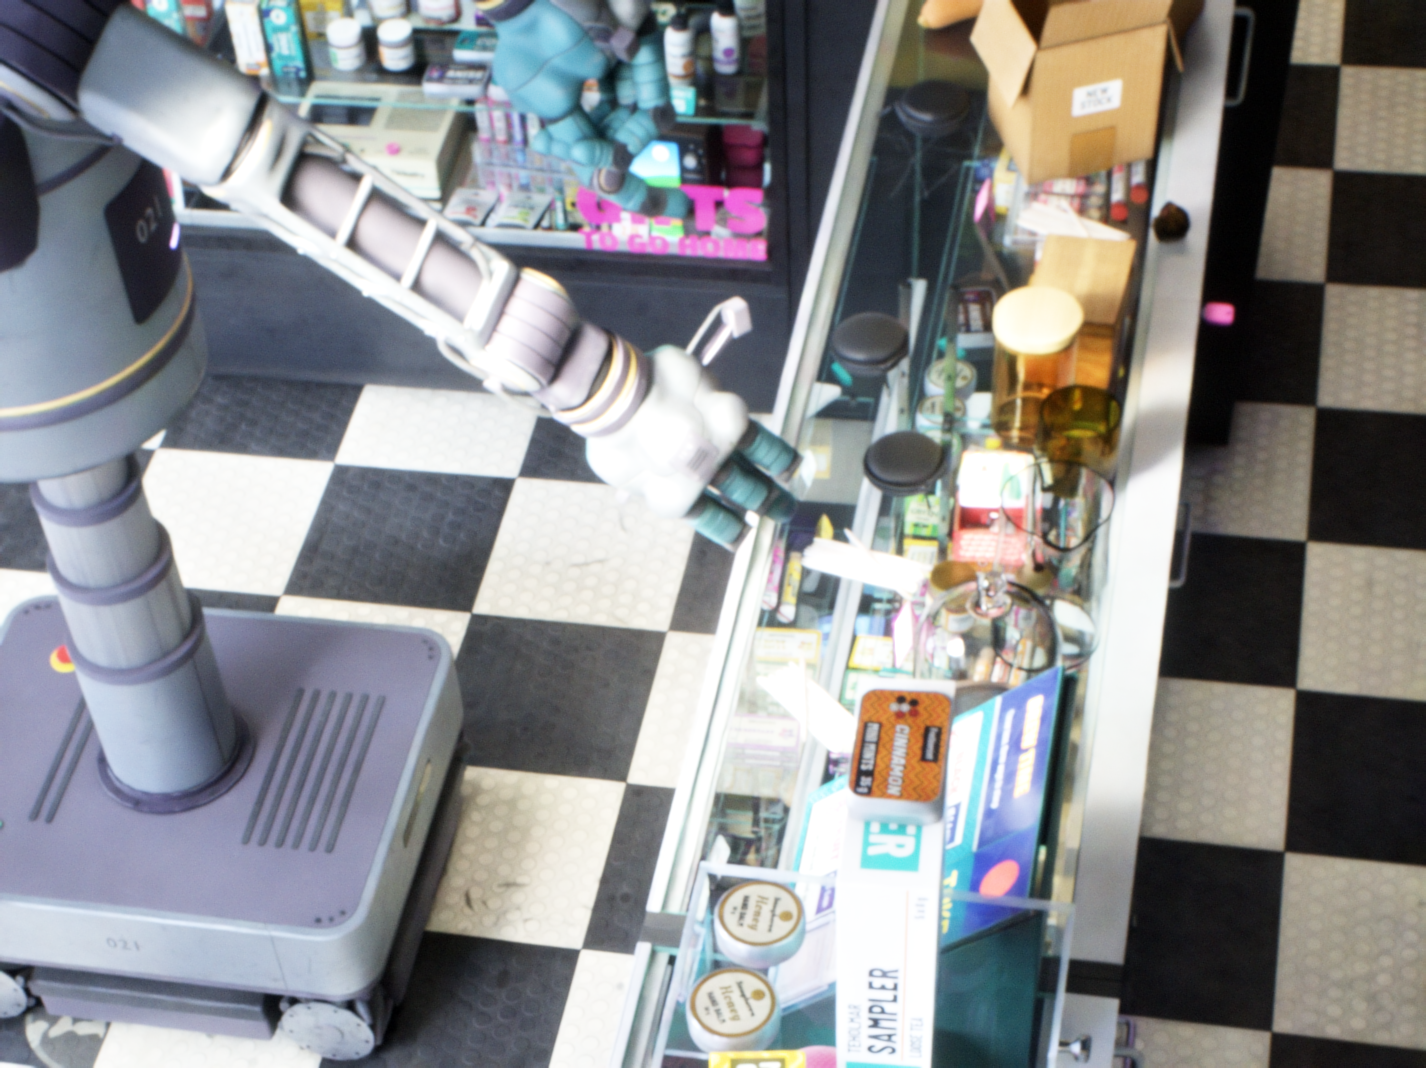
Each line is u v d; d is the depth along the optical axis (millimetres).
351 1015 3097
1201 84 2676
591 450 2077
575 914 3307
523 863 3367
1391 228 3976
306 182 1796
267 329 3933
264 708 3190
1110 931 2022
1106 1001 1981
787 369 2466
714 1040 1661
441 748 3218
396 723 3153
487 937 3298
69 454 2538
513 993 3239
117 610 2851
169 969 3082
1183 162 2600
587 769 3456
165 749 3030
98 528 2763
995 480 2275
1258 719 3395
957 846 1884
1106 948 2012
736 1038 1656
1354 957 3148
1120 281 2378
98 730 3061
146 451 3940
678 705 3511
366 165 1811
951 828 1903
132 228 2413
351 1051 3166
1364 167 4073
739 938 1705
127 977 3160
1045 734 1874
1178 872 3253
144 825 3091
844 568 2290
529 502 3787
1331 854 3247
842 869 1460
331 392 3983
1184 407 2379
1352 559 3556
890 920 1476
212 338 3974
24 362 2438
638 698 3527
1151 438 2358
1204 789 3332
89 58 1695
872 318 2448
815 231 3563
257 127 1747
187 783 3087
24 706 3233
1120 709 2161
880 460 2329
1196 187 2573
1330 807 3293
